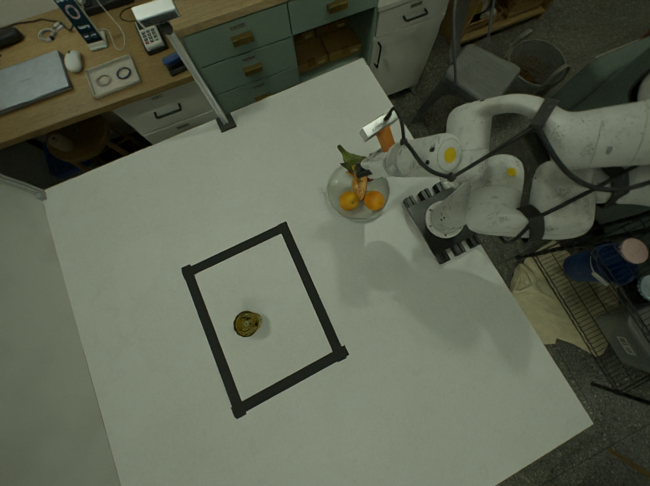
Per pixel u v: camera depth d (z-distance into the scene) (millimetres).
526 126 1851
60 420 625
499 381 737
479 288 792
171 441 704
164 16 555
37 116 1018
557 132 361
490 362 747
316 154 888
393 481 685
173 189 860
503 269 1634
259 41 1068
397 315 775
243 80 1200
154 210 844
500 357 750
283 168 876
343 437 707
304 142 897
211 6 932
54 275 775
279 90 1337
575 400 726
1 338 592
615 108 336
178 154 887
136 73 1040
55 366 668
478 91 1404
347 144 896
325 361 747
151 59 1076
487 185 503
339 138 901
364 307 780
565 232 436
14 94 1014
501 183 489
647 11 2074
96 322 770
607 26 2041
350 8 1099
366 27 1291
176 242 822
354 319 772
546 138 364
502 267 1636
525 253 1656
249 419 716
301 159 884
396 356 751
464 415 718
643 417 1457
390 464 693
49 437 591
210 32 964
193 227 832
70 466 603
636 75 1145
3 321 609
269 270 803
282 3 977
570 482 1391
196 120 1295
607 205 438
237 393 729
